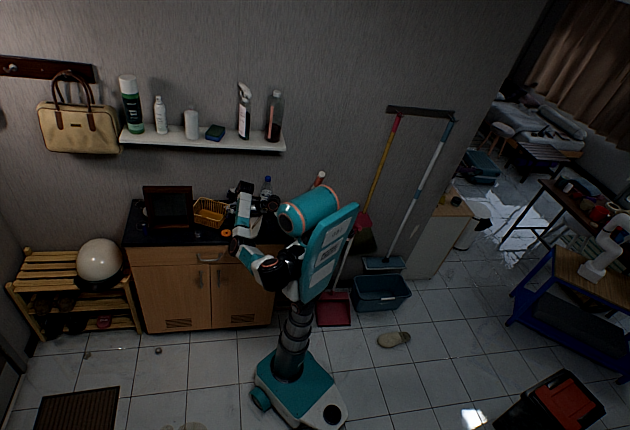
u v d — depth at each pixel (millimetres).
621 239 2602
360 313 2679
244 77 1553
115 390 1991
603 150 4851
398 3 1465
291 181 2003
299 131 1791
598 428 2349
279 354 1857
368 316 2672
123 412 1924
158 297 1973
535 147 4626
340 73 1624
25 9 1245
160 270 1825
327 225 1154
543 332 2709
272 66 1543
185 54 1444
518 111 5356
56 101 1395
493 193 4324
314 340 2445
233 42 1447
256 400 2030
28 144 1574
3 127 1504
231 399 2071
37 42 1319
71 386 1971
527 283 3256
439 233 2636
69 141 1480
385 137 1918
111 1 1276
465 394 2355
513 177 4722
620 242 2618
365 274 2787
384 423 2127
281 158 1883
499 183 4534
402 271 2894
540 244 3733
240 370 2203
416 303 2847
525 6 1574
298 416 1861
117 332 2239
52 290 1829
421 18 1524
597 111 4830
